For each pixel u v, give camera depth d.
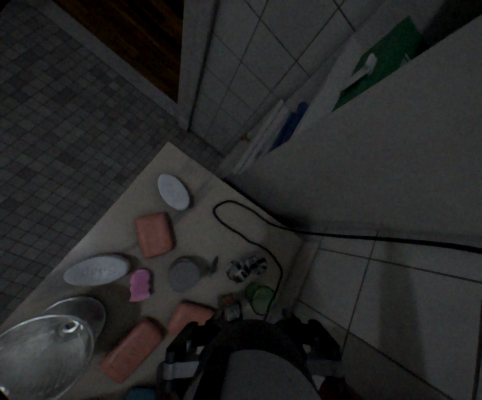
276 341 0.106
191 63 0.783
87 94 1.103
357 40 0.435
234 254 0.490
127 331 0.381
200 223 0.461
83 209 1.040
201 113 1.079
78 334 0.333
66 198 1.017
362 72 0.334
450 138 0.199
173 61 1.328
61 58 1.074
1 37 0.983
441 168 0.231
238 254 0.494
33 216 0.962
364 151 0.263
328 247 0.513
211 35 0.650
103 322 0.359
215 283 0.462
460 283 0.283
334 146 0.283
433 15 0.360
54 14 1.084
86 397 0.351
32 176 0.975
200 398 0.063
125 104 1.176
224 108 0.940
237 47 0.638
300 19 0.492
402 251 0.363
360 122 0.230
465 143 0.197
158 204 0.426
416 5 0.360
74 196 1.031
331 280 0.446
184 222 0.446
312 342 0.184
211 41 0.669
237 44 0.629
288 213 0.630
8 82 0.979
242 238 0.504
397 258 0.363
